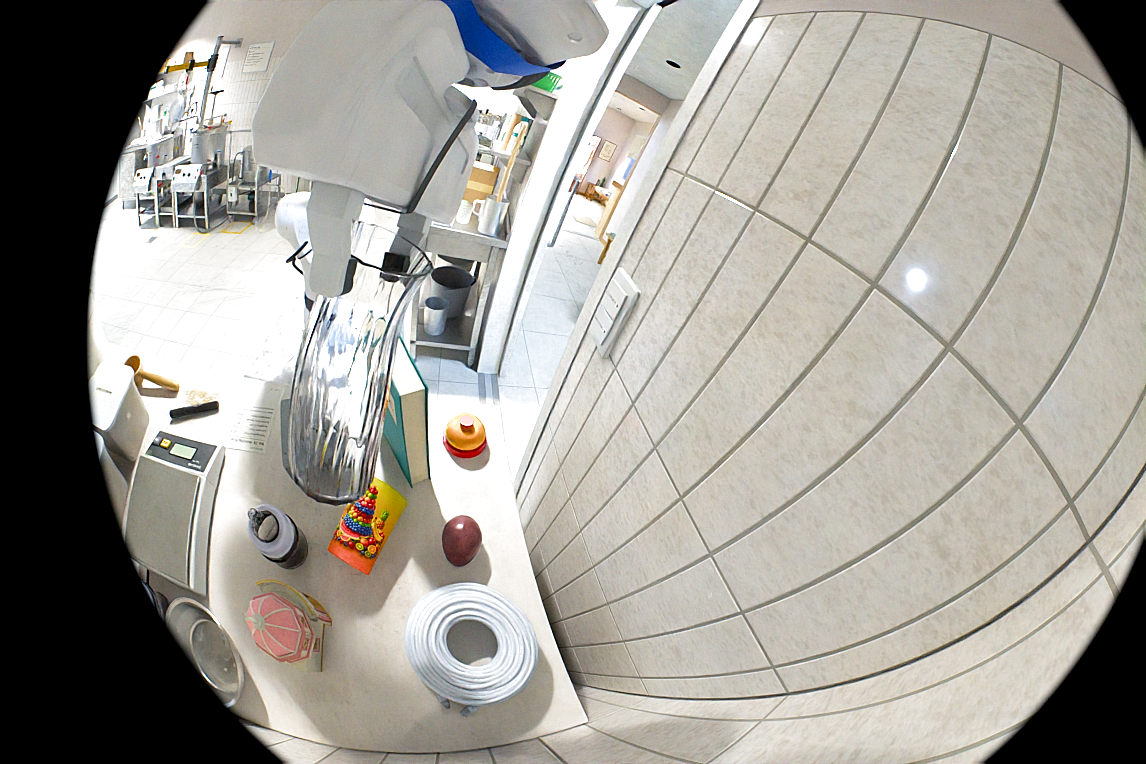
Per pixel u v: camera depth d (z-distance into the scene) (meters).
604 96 1.045
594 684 0.389
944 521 0.111
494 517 0.431
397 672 0.171
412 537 0.335
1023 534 0.061
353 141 0.060
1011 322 0.094
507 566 0.376
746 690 0.176
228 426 0.223
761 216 0.261
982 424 0.105
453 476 0.449
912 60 0.121
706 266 0.316
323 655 0.124
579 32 0.096
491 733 0.157
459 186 0.197
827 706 0.096
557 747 0.148
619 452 0.410
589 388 0.502
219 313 0.822
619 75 1.000
